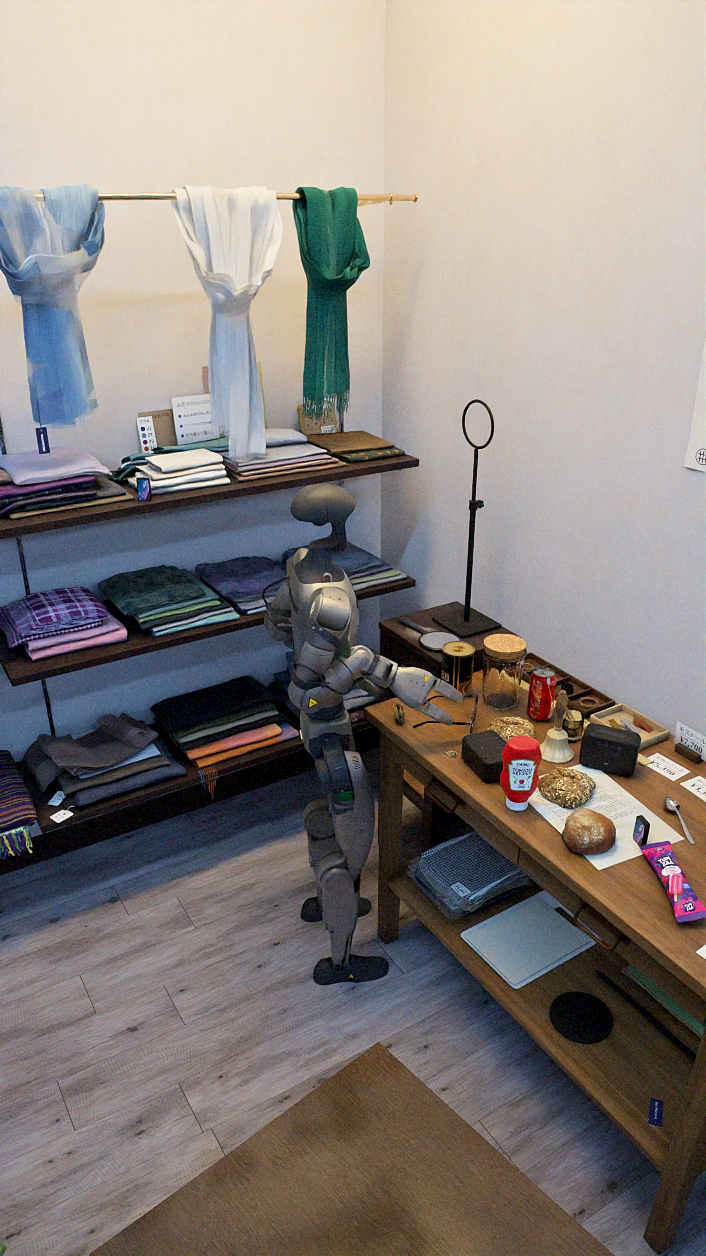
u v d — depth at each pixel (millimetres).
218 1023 2181
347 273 2214
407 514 2804
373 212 2519
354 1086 1533
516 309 2164
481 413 2375
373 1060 1583
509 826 1719
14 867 2692
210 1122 1932
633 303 1854
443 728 2048
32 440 2259
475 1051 2103
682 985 1435
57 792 2409
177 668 2751
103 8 1965
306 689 1831
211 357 2192
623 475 1994
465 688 2159
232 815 2955
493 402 2322
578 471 2113
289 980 2309
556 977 2011
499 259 2173
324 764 2008
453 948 2096
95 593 2512
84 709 2632
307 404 2373
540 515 2267
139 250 2220
